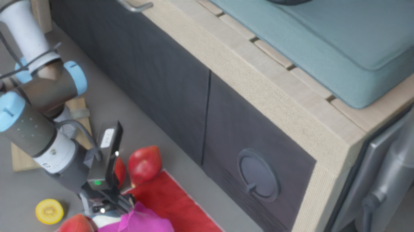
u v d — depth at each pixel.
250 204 1.046
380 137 0.726
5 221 1.106
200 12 0.863
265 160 0.928
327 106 0.726
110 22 1.194
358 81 0.679
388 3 0.759
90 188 0.920
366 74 0.669
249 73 0.790
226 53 0.815
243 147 0.977
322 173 0.751
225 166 1.063
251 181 0.991
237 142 0.986
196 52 0.883
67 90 0.947
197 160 1.150
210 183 1.179
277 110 0.774
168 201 1.146
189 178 1.188
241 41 0.815
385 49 0.687
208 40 0.838
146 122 1.296
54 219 1.088
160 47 1.060
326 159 0.730
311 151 0.750
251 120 0.916
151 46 1.088
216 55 0.839
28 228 1.096
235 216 1.122
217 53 0.834
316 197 0.787
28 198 1.147
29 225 1.101
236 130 0.970
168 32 0.926
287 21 0.742
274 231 1.015
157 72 1.118
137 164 1.134
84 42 1.373
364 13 0.739
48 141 0.853
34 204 1.137
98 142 0.889
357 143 0.691
